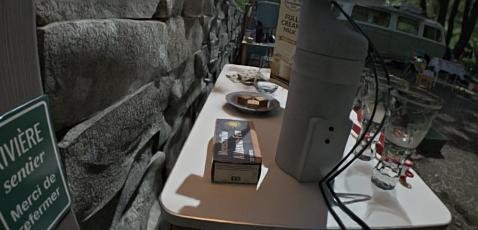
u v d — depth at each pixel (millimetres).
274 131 464
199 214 248
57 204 188
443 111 3059
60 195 193
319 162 314
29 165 153
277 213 264
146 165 491
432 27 7376
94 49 235
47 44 166
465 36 9042
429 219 264
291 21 476
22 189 145
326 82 274
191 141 391
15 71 134
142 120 421
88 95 262
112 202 341
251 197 285
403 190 322
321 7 265
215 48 1450
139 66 367
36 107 158
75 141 230
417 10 6796
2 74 122
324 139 300
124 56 309
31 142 155
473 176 1408
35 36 149
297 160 321
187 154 354
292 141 320
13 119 135
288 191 302
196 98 997
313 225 251
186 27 717
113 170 330
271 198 287
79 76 233
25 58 142
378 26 6805
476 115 3213
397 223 258
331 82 273
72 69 213
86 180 258
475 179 1369
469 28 8813
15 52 131
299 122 306
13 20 123
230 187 297
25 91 147
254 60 3124
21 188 144
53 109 193
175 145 743
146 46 376
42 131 167
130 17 341
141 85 405
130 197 407
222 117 497
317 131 292
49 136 177
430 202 297
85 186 256
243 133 367
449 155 1691
